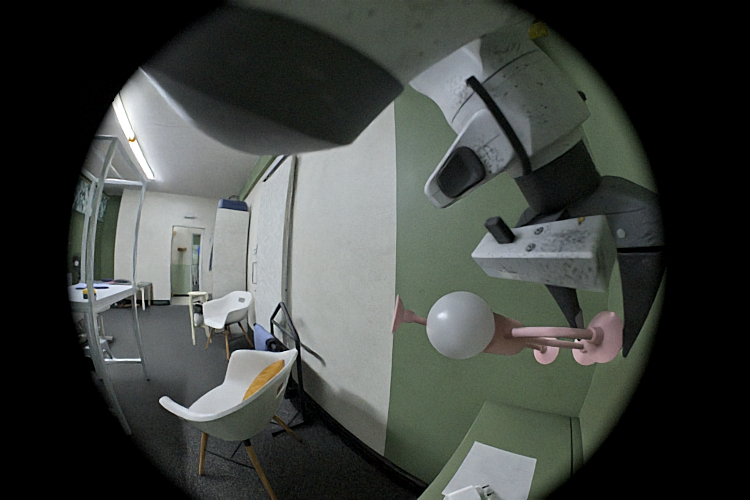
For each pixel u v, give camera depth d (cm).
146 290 304.6
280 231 151.4
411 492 55.2
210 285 428.6
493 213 50.7
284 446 84.0
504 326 18.0
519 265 9.2
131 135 117.7
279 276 148.6
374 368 82.1
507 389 43.0
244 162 275.4
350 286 95.8
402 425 68.2
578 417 24.8
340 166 107.2
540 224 8.4
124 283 234.9
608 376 18.7
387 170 81.3
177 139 172.2
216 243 247.0
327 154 119.1
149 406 70.8
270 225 173.9
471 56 6.1
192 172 272.9
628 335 6.9
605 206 6.2
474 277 54.7
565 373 31.9
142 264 299.2
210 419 39.8
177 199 358.8
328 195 114.2
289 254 152.6
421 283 68.1
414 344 68.5
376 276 83.8
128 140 122.3
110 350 102.1
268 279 171.1
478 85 6.5
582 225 5.5
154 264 322.6
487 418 37.5
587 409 22.3
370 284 86.1
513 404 40.5
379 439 76.6
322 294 114.1
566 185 7.5
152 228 316.5
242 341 239.5
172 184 300.3
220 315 217.4
